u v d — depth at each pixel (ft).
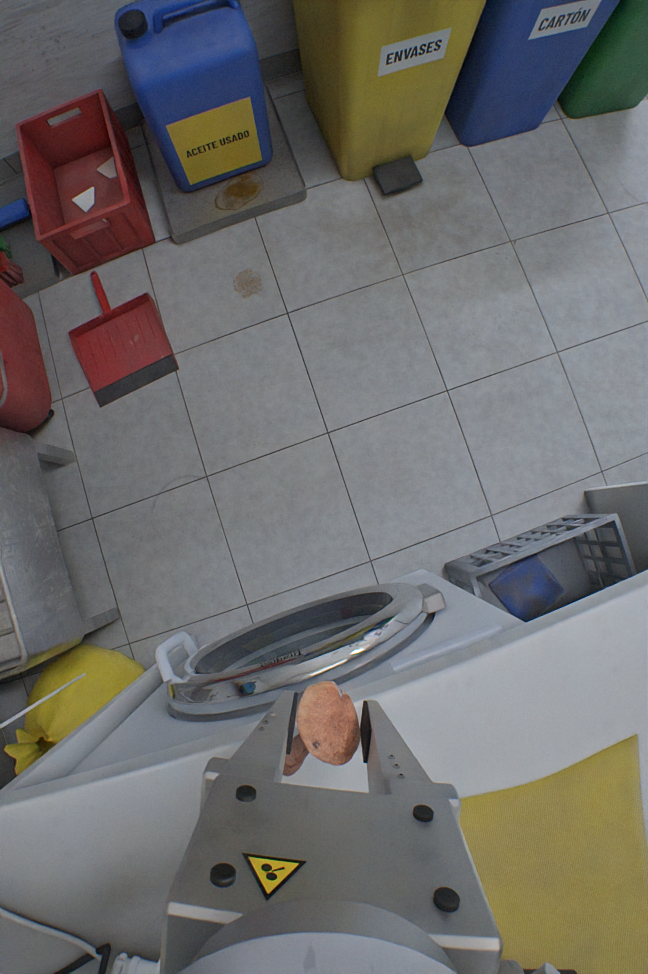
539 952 1.075
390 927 0.280
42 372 4.043
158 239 4.454
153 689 2.954
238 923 0.290
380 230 4.412
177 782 1.143
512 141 4.484
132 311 4.378
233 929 0.287
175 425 4.275
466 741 1.139
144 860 1.124
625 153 4.454
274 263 4.401
